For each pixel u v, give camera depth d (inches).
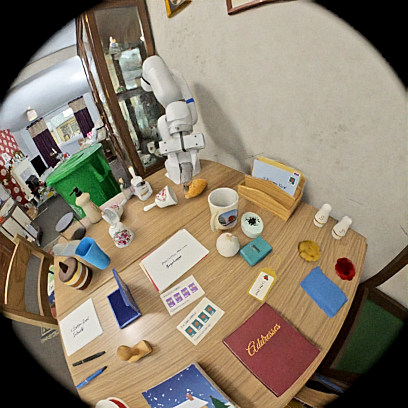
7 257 38.64
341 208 14.93
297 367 5.90
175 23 13.97
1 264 32.03
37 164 124.64
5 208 50.72
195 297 11.94
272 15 7.00
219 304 11.30
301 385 5.31
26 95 45.26
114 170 107.87
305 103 11.95
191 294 12.18
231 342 8.38
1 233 40.03
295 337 7.62
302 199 19.57
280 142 17.49
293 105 13.14
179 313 11.04
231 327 9.73
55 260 16.04
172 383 5.91
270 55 10.81
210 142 28.61
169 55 20.27
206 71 18.15
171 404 4.65
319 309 9.06
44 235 63.87
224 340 8.56
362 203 12.18
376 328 9.93
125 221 20.30
